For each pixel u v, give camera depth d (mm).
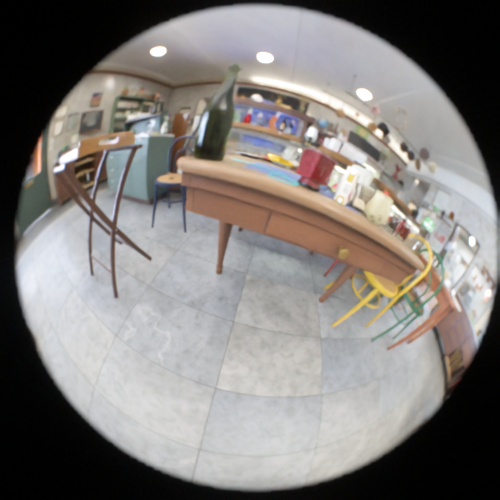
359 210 406
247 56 1002
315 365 605
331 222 325
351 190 288
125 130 984
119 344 371
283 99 2340
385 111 1166
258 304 882
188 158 281
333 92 1644
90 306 394
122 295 582
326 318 904
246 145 1900
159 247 989
